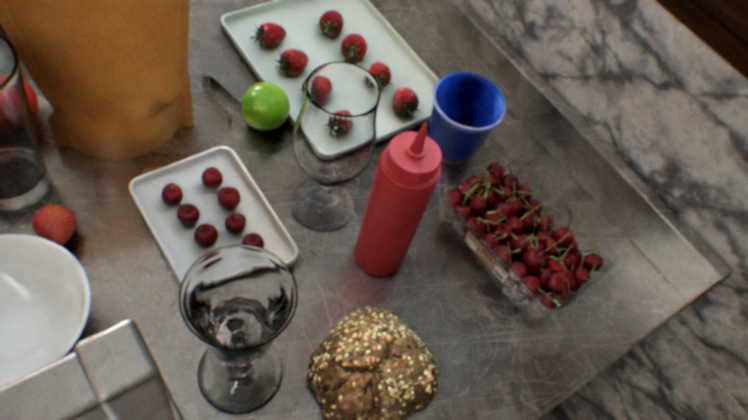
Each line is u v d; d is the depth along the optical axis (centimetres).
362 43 78.9
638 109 68.5
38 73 58.3
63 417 33.2
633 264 71.6
